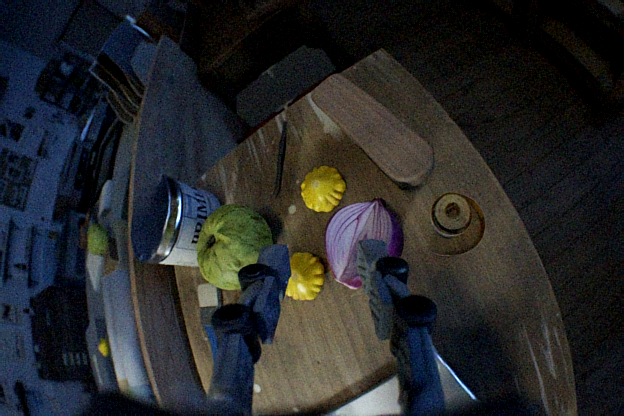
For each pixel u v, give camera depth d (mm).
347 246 206
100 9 1886
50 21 1349
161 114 590
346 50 1503
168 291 384
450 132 226
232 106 864
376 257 92
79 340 1171
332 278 252
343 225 205
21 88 1394
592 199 619
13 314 875
